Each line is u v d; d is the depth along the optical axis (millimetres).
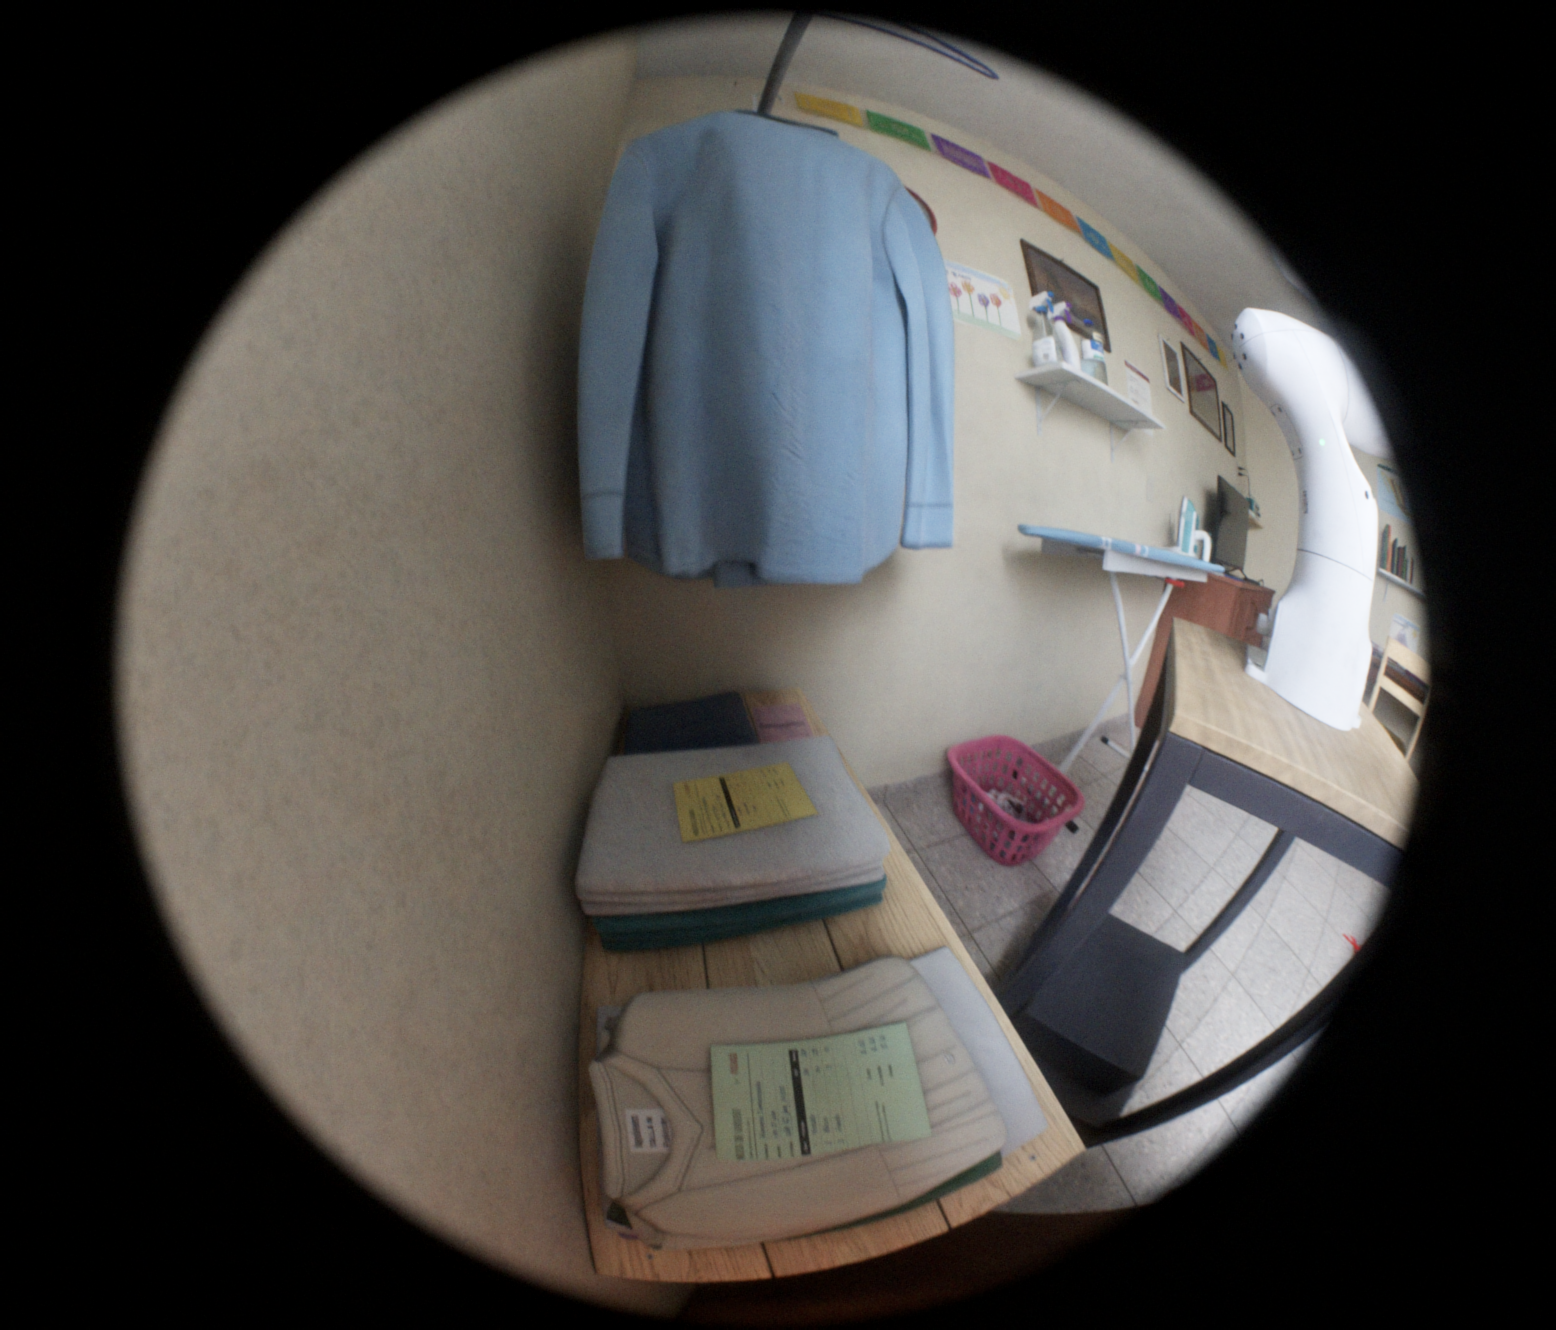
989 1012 251
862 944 367
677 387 340
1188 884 631
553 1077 181
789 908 371
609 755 688
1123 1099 188
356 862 104
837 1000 246
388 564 155
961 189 503
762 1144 140
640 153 189
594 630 680
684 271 289
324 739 101
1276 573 1111
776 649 957
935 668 1075
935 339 408
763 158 214
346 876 94
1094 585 1107
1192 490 1074
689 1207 87
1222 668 226
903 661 1043
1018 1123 135
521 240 201
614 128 257
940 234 588
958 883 888
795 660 978
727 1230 70
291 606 83
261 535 60
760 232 259
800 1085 183
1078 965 409
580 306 466
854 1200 91
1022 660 1142
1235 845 651
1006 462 886
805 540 424
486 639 284
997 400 813
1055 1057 313
